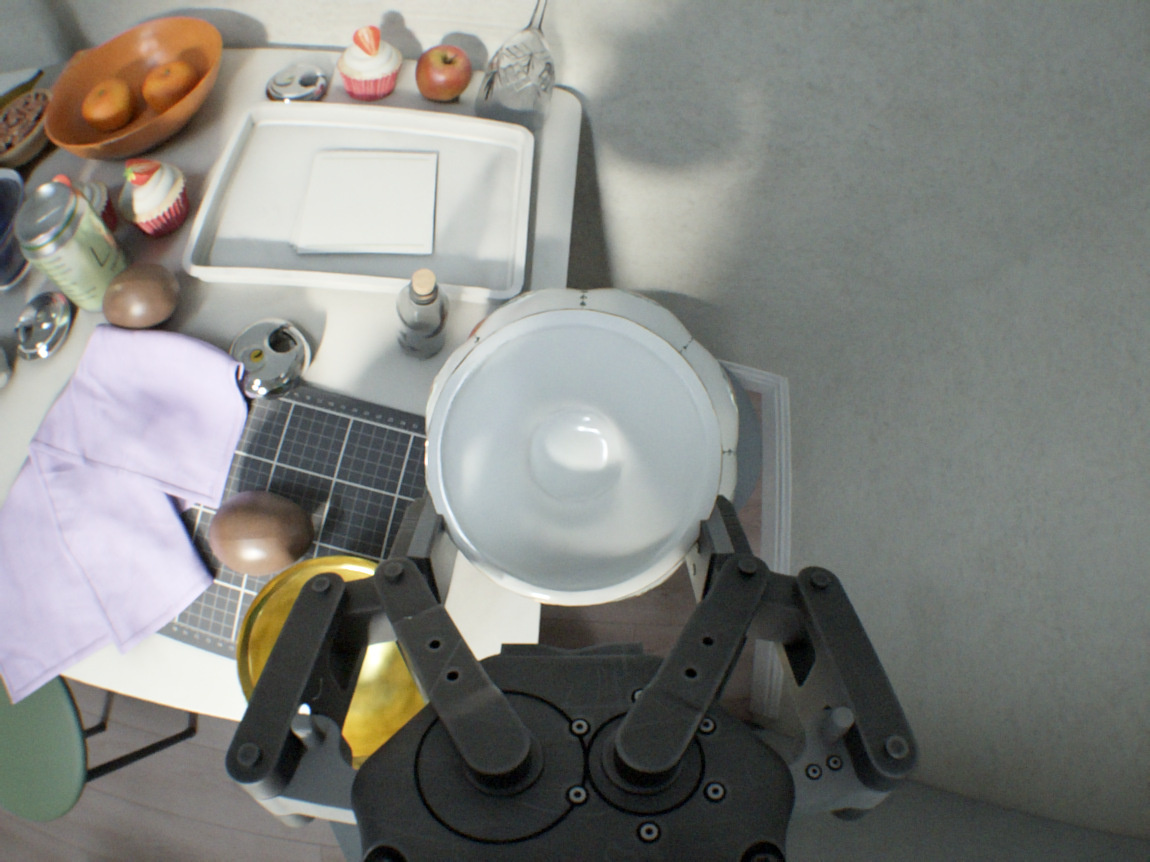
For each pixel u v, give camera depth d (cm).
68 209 23.5
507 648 10.7
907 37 37.2
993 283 70.8
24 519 27.7
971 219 61.3
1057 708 48.6
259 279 37.4
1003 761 54.3
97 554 29.5
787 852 50.6
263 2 38.6
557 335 14.6
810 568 12.2
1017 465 64.8
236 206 38.6
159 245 36.1
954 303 79.9
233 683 31.8
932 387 84.7
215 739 85.9
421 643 10.0
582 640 113.4
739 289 94.7
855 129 52.3
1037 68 33.3
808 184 64.2
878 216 67.1
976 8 30.3
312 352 38.6
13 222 25.2
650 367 14.6
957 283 77.8
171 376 33.5
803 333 107.6
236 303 37.4
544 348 14.8
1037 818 43.2
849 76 44.8
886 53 40.2
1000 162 48.9
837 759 8.4
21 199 25.6
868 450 100.4
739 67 47.5
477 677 9.3
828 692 9.7
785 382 132.1
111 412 31.3
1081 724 43.9
